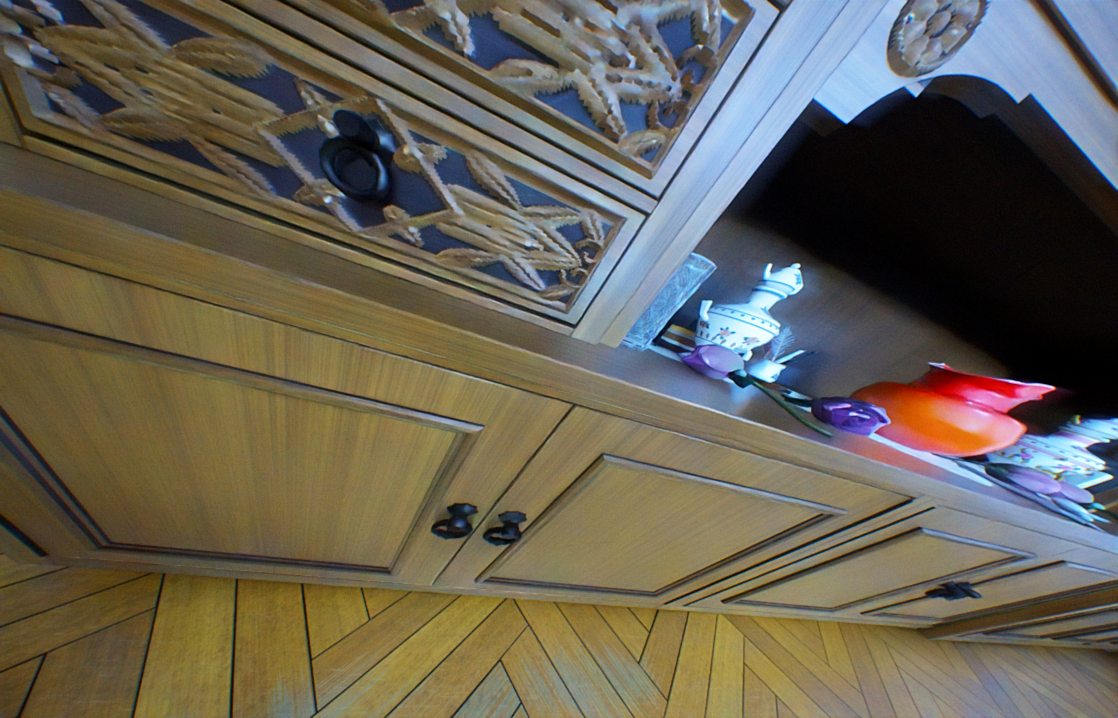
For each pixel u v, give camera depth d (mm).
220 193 168
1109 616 577
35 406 158
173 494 215
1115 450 562
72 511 218
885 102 254
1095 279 365
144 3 125
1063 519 303
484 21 132
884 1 150
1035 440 533
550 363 148
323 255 180
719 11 132
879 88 174
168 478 202
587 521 269
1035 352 656
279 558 288
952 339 623
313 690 289
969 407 356
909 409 390
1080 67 172
